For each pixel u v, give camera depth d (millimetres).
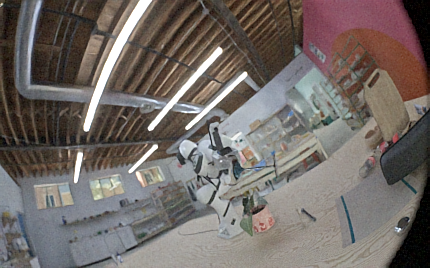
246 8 2219
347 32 1132
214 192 829
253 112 5040
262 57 3786
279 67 4973
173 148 6031
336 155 675
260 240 494
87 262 2488
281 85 4312
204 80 3602
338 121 4051
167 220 5348
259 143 4861
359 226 131
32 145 2271
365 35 736
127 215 4951
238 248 530
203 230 1068
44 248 2095
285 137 4230
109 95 2127
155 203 6054
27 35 736
